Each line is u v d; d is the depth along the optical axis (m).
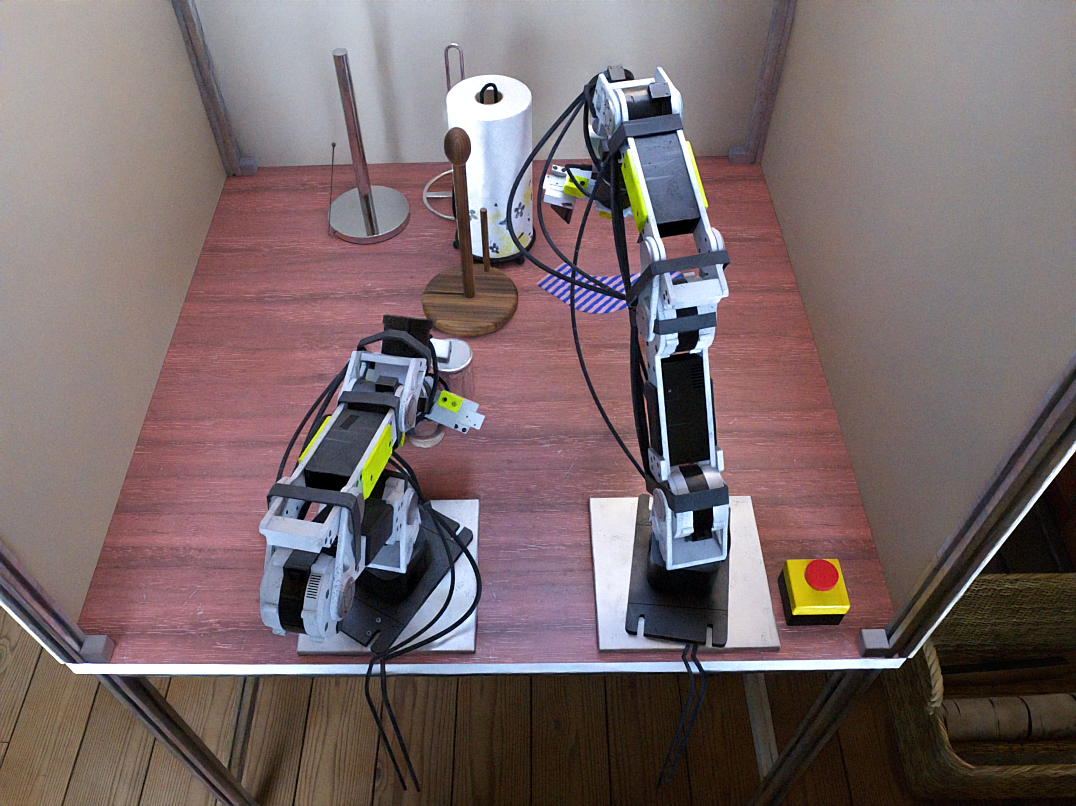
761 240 1.610
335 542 0.909
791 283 1.536
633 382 1.073
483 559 1.208
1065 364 0.763
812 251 1.447
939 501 1.008
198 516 1.266
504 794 1.823
